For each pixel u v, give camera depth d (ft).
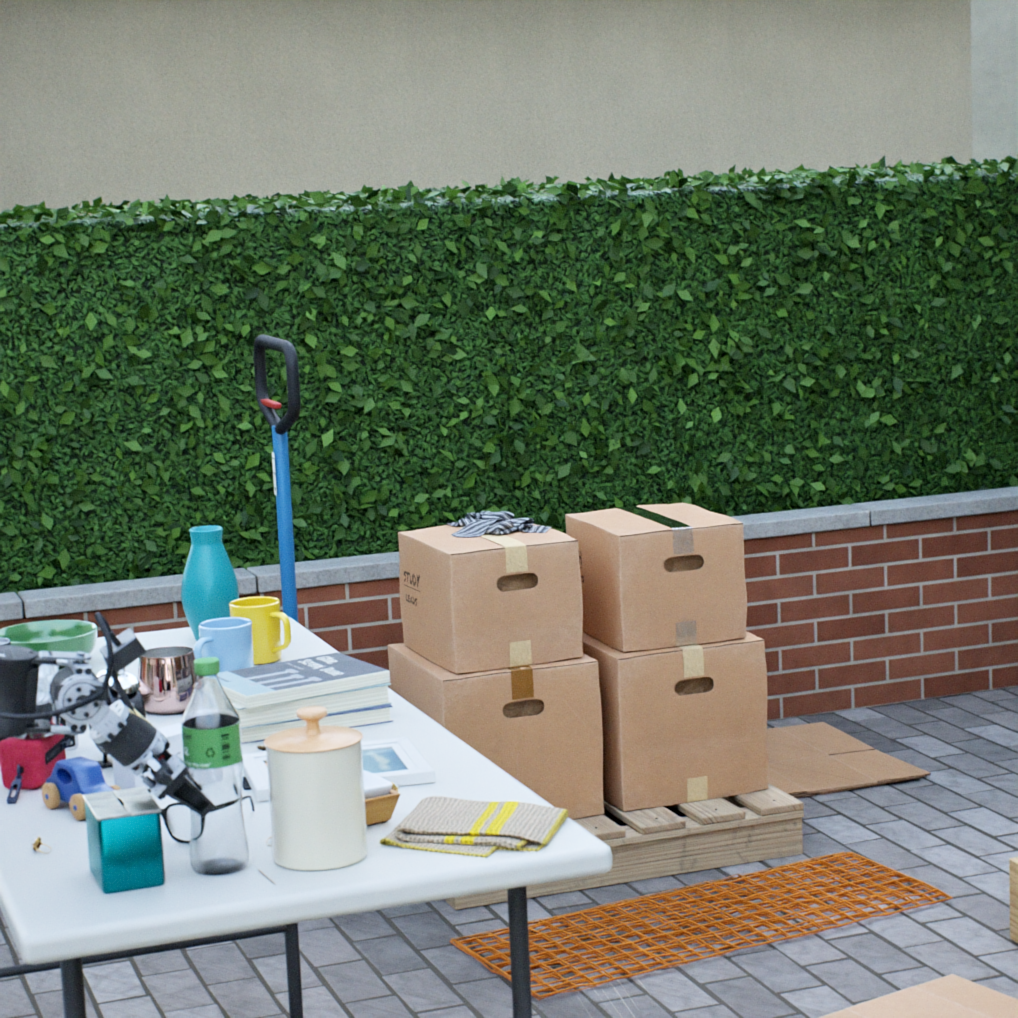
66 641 11.741
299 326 18.319
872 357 20.082
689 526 15.855
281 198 18.120
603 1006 13.343
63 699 8.045
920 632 20.098
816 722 19.589
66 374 17.727
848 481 20.242
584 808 15.745
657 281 19.346
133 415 17.952
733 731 16.071
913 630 20.070
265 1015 13.448
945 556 20.082
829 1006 13.201
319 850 8.352
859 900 14.871
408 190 18.453
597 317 19.201
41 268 17.503
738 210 19.517
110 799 8.382
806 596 19.655
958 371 20.421
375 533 18.778
